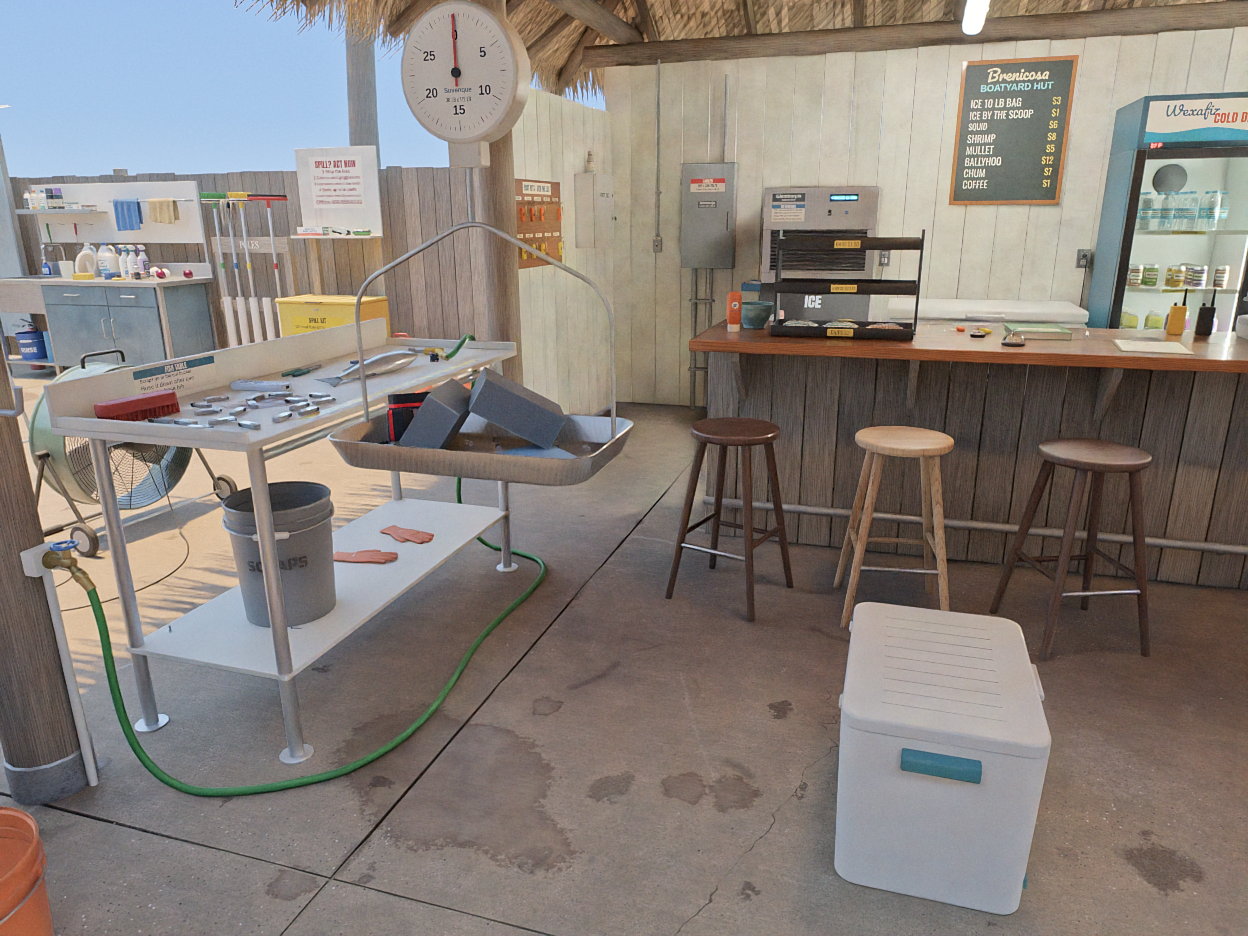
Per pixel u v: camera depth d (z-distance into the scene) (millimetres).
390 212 7107
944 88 5337
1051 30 5178
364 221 6959
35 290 7554
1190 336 3410
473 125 1359
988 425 3393
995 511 3477
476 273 7021
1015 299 5547
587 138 5596
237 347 2705
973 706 1763
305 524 2422
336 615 2555
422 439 1494
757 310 3677
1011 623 2118
